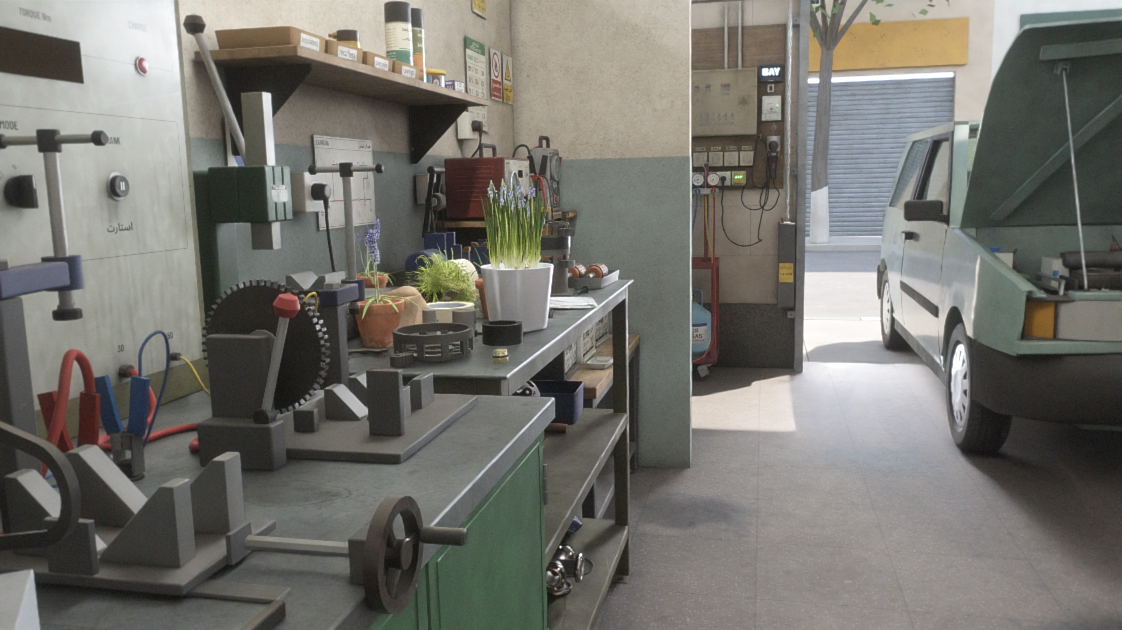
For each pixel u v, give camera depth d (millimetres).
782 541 2859
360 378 1167
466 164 2671
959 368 3725
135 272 1185
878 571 2627
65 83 1063
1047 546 2776
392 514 660
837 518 3042
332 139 2053
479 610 978
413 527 710
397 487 884
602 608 2436
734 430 4139
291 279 1673
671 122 3426
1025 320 3124
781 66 5170
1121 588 2486
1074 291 3064
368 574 638
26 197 988
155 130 1221
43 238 1033
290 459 983
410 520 707
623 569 2625
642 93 3433
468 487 883
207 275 1450
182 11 1532
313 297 1664
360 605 645
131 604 645
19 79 997
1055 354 3064
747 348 5501
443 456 982
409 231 2519
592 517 2733
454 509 841
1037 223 3907
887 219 5984
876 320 7234
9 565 684
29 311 1015
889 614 2367
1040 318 3091
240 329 1005
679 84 3398
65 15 1062
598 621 2364
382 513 656
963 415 3670
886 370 5350
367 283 1988
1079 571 2597
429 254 2291
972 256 3516
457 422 1122
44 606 645
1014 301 3091
